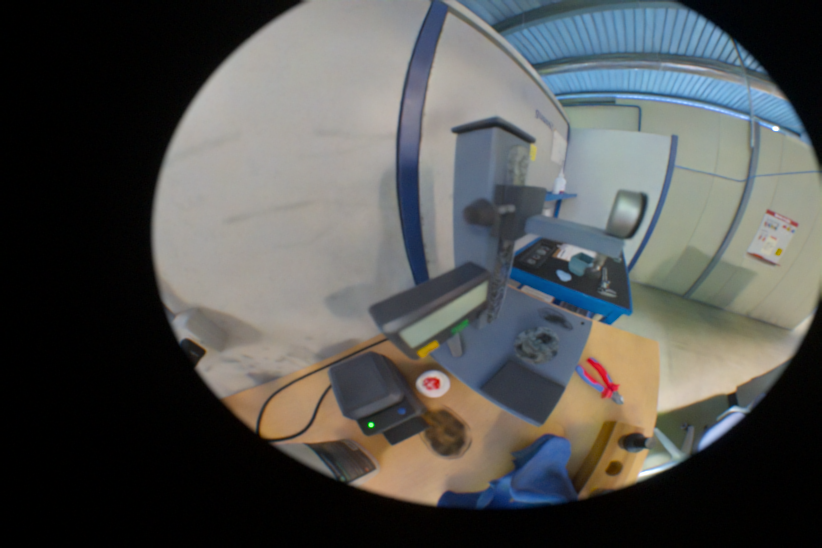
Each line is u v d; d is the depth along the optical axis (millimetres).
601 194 892
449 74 197
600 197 903
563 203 1081
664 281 1447
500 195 172
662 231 1383
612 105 1155
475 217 120
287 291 132
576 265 555
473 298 166
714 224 892
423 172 279
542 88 450
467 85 240
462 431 101
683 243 1218
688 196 1059
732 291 705
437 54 149
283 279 128
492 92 297
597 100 1235
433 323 125
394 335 91
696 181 938
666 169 575
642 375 171
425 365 243
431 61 158
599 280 533
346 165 169
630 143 654
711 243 949
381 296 291
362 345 251
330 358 182
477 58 205
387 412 92
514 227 175
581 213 1021
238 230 67
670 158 532
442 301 129
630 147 664
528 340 253
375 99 145
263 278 100
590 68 1153
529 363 236
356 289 240
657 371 165
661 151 553
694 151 827
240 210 66
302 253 152
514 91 349
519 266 626
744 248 605
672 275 1362
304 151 113
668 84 1784
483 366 229
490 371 218
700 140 718
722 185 715
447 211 366
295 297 144
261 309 90
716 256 886
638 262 1671
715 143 599
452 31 120
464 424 117
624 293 444
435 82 191
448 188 342
